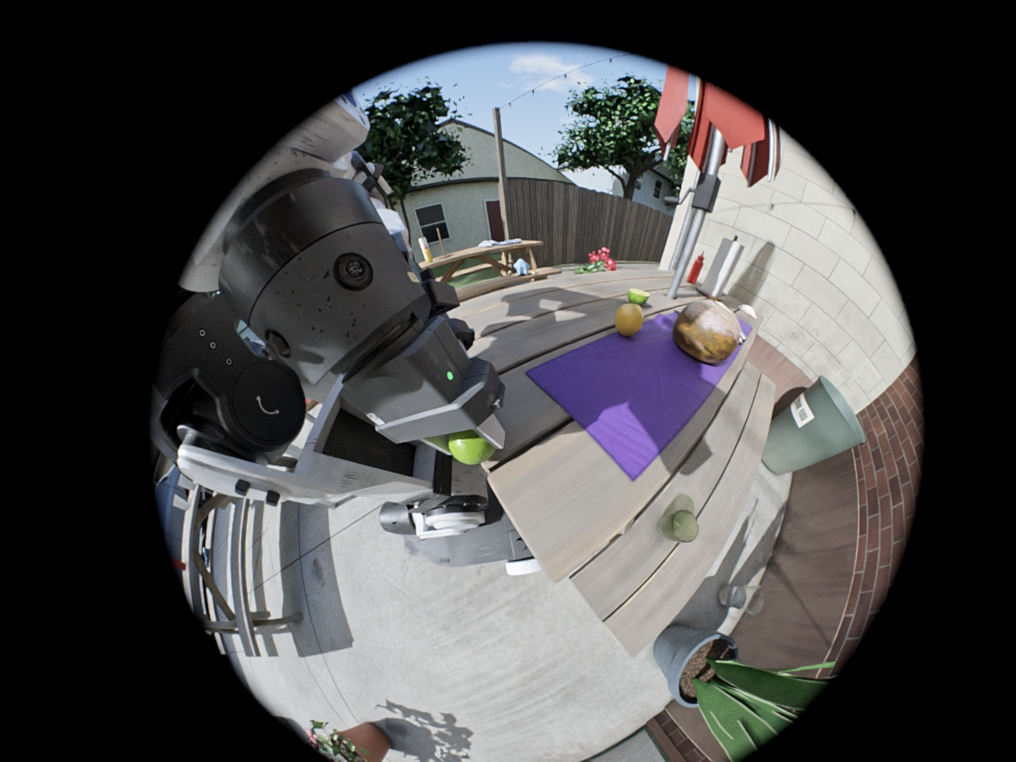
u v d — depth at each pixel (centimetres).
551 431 24.3
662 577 35.0
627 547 40.3
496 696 38.2
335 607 51.2
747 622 37.5
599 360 30.4
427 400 9.6
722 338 23.3
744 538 65.2
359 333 5.2
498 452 21.8
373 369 7.0
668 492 46.9
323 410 12.9
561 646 52.0
